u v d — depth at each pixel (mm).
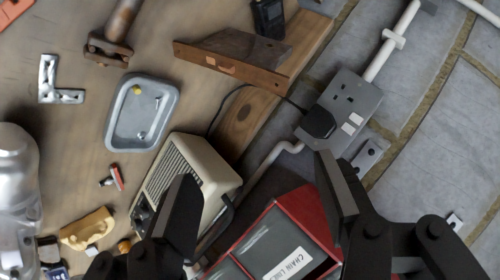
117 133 270
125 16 160
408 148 284
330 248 191
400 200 284
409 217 273
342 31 346
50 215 240
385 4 302
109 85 221
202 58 243
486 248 189
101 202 326
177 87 308
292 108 390
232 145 425
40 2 100
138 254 55
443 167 251
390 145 300
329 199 68
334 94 317
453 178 241
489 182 204
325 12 364
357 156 321
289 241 344
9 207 109
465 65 231
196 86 336
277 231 351
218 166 348
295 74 371
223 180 317
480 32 208
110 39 166
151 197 350
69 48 154
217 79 360
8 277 75
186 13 233
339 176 69
